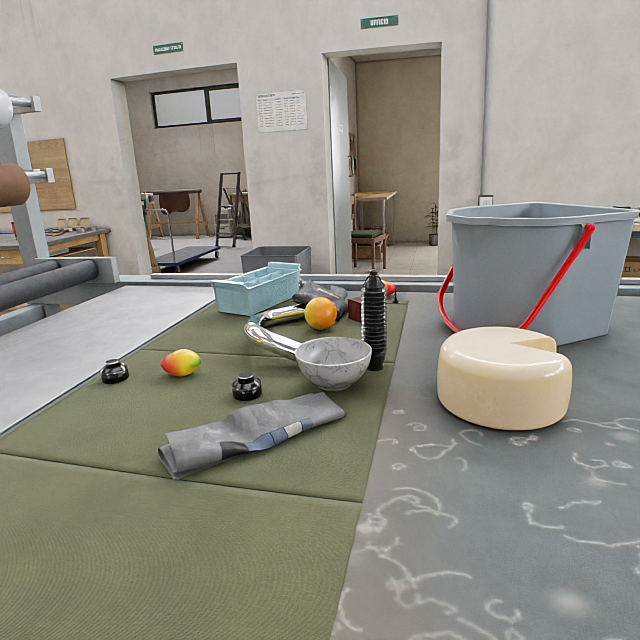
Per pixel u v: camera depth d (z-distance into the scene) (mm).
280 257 3561
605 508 496
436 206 7246
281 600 409
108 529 501
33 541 485
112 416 743
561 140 3327
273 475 583
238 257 7107
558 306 905
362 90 7191
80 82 4038
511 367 631
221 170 9355
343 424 692
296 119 3714
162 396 805
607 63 3110
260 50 3615
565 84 3211
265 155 3865
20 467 616
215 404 769
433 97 6990
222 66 3796
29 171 1618
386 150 7387
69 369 940
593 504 504
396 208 7631
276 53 3595
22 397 824
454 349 699
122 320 1250
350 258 5114
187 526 502
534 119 3326
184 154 9430
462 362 667
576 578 414
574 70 3171
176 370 859
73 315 1319
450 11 3236
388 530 486
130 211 4325
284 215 3987
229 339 1065
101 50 3905
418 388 794
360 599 408
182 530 496
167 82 9050
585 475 552
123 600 413
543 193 3465
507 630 371
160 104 9330
